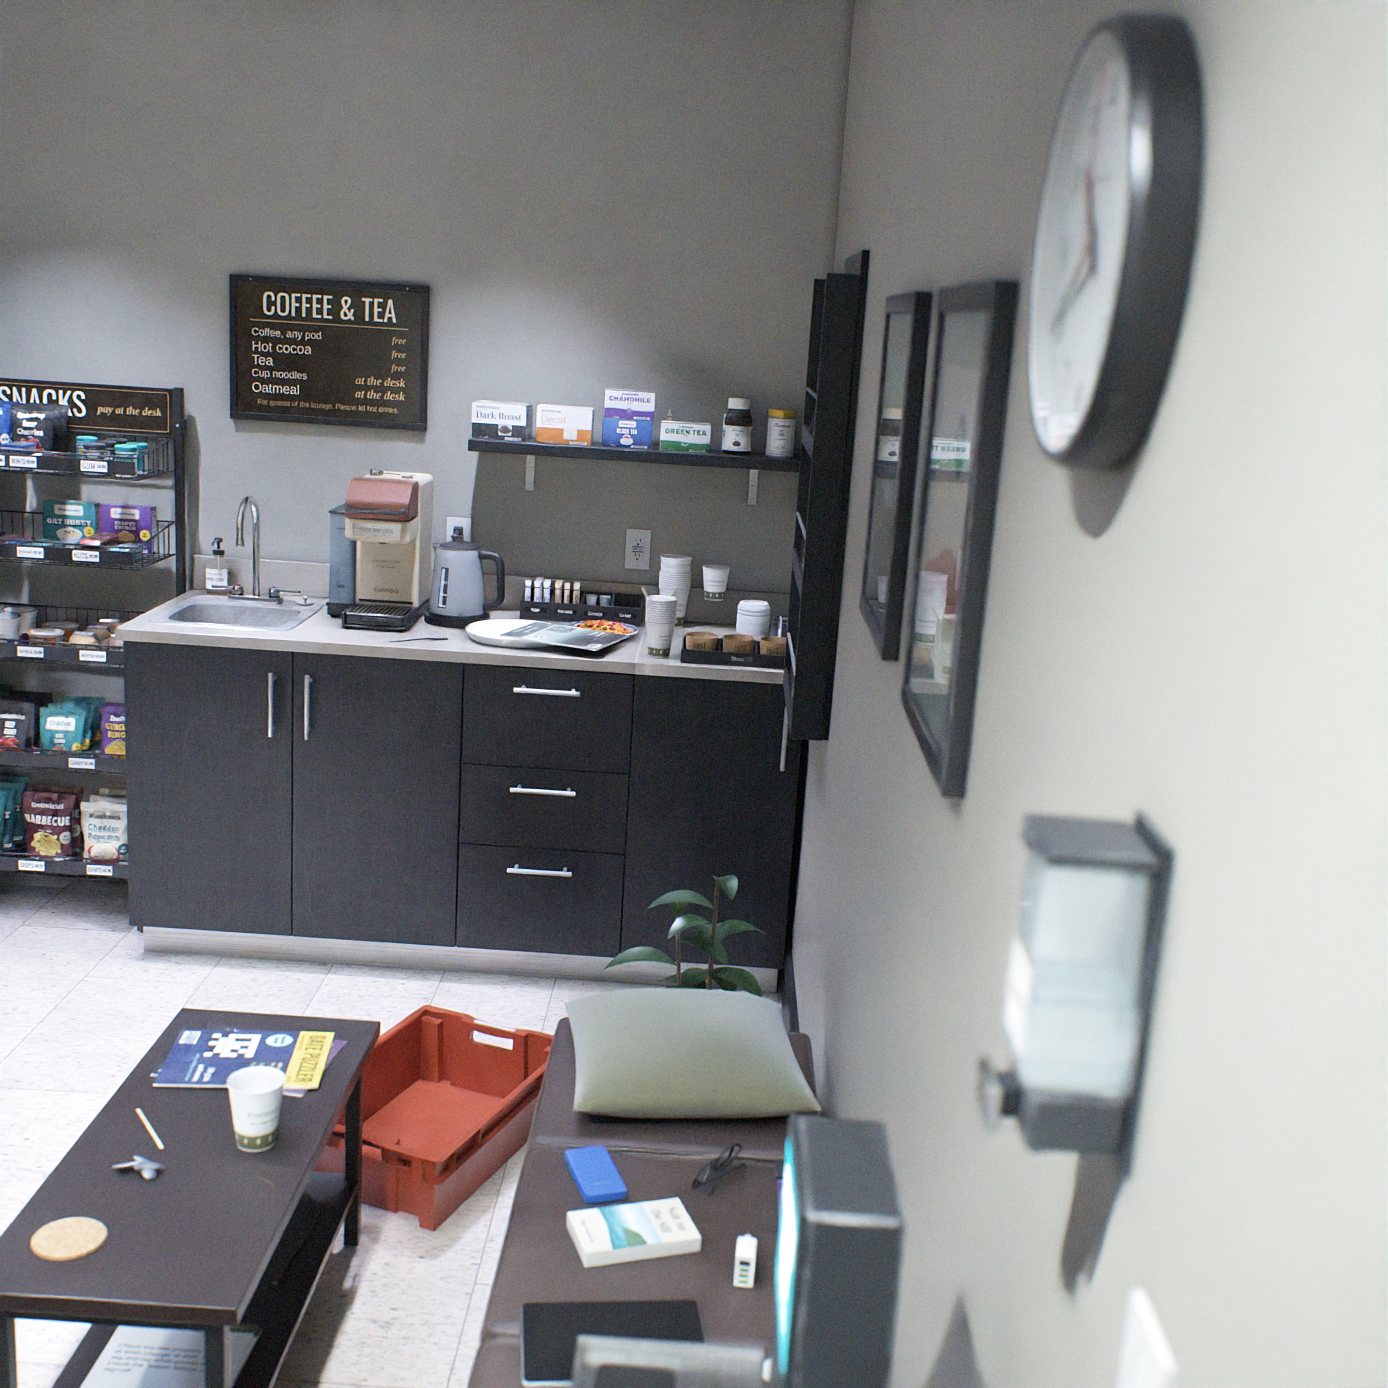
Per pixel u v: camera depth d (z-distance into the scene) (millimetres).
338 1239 3078
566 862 4176
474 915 4215
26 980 4116
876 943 2331
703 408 4489
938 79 2267
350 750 4119
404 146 4346
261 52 4299
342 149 4351
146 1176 2418
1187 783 892
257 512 4400
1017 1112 973
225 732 4115
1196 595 898
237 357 4475
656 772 4114
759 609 4469
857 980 2558
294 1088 2721
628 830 4152
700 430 4364
